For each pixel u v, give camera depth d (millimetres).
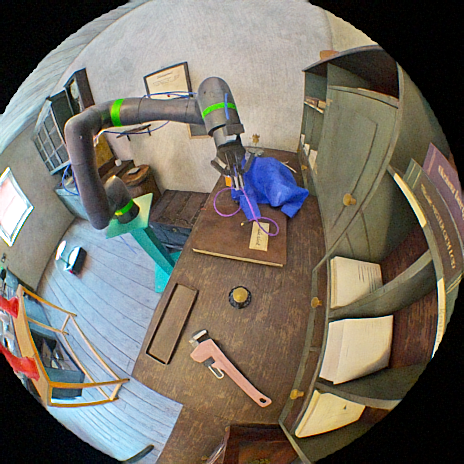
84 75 433
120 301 1309
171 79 632
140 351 301
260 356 282
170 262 1314
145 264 1560
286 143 847
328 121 291
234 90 657
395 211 141
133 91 715
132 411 557
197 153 1121
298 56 340
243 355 289
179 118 435
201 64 534
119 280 1460
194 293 396
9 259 721
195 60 510
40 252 1542
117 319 1189
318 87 435
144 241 982
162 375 262
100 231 1981
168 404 681
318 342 220
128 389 731
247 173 589
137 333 1111
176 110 406
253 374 255
